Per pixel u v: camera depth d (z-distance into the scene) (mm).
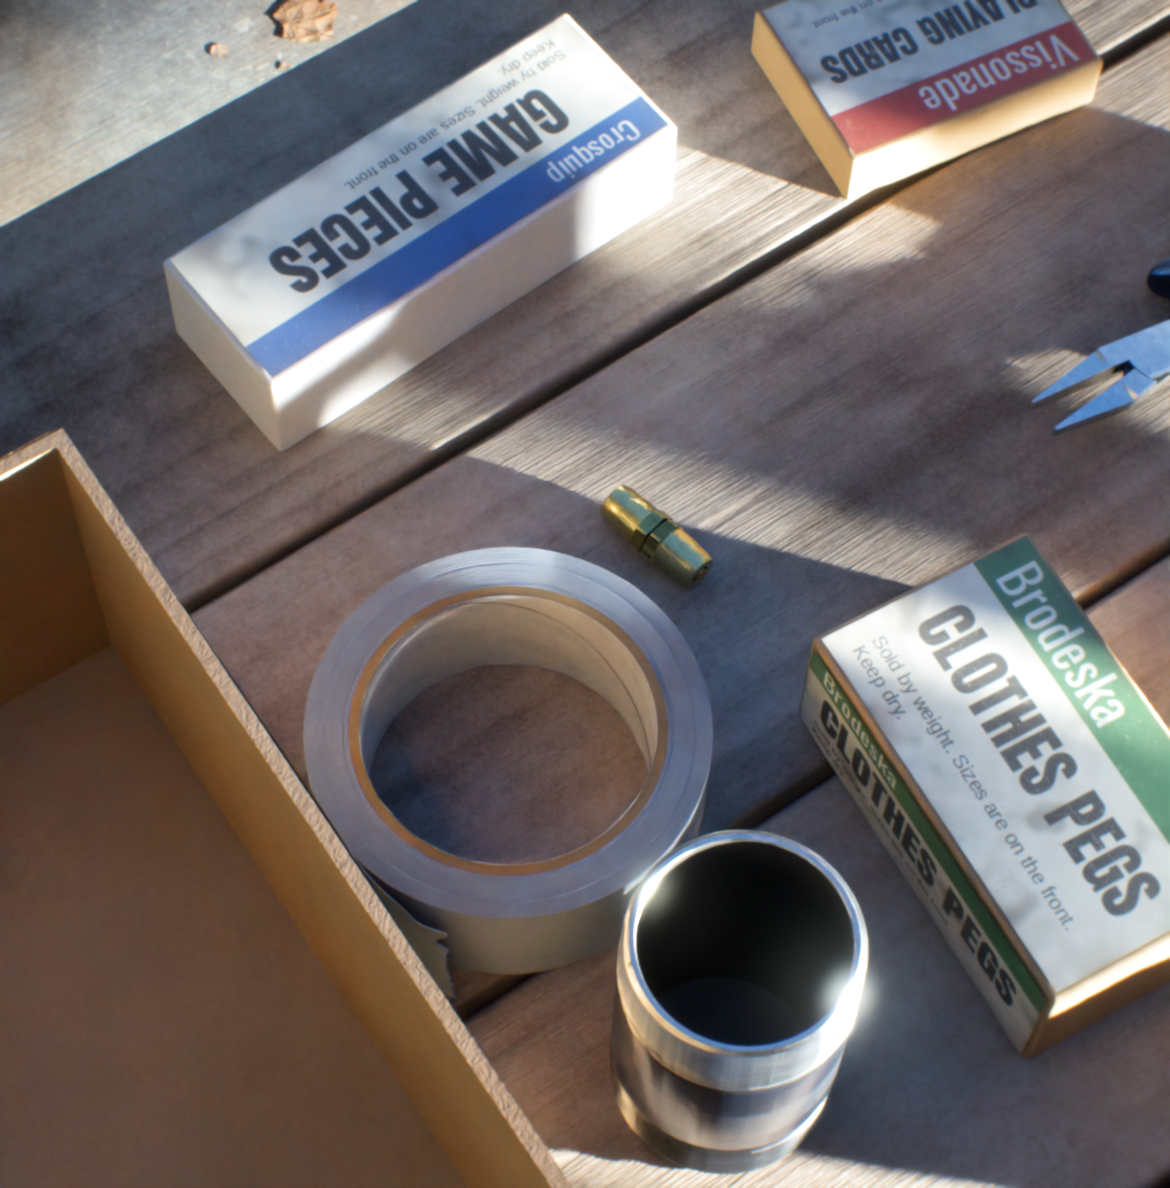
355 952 760
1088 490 903
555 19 928
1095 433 911
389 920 709
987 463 906
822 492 900
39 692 861
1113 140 960
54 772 849
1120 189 952
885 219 945
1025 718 813
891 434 910
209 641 873
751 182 950
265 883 836
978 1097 817
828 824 852
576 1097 814
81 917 830
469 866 796
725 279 936
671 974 817
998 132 954
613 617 830
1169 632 882
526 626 848
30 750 852
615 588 834
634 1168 806
